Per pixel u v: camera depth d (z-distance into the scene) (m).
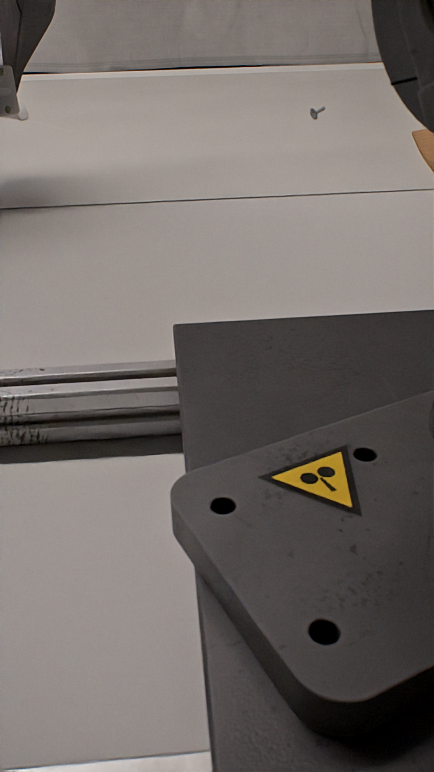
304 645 0.132
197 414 0.215
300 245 0.404
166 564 0.199
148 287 0.359
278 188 0.493
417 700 0.131
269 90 0.812
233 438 0.204
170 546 0.205
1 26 0.470
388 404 0.217
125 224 0.439
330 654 0.130
